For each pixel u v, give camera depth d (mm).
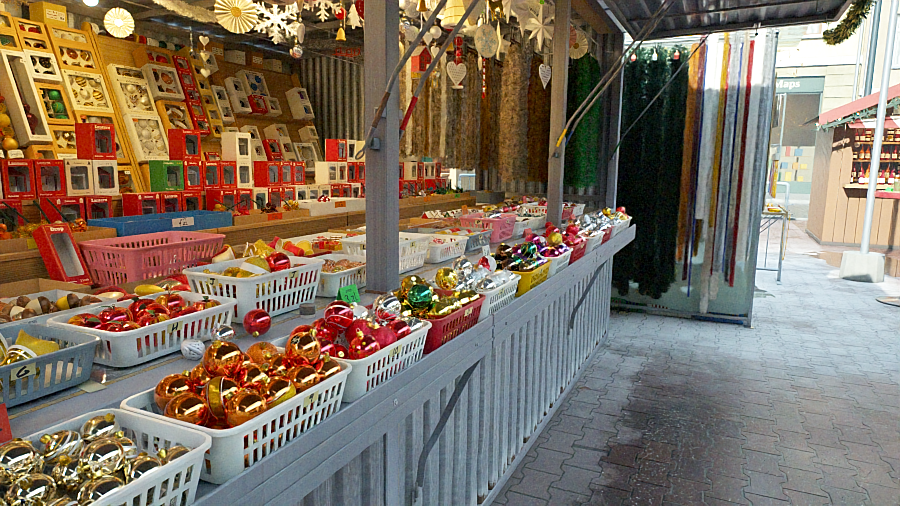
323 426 751
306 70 5227
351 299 1322
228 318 1070
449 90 3819
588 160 3818
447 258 1911
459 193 3513
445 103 3759
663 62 4542
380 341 949
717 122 4481
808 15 3611
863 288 6307
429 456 1720
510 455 2423
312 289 1330
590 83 3758
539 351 2699
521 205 3076
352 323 1004
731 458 2613
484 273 1503
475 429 2029
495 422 2215
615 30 3930
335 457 776
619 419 2993
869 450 2706
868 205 6685
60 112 2995
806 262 7953
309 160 4608
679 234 4651
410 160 7075
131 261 1368
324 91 5177
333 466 778
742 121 4472
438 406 1735
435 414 1720
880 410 3152
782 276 6924
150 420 661
